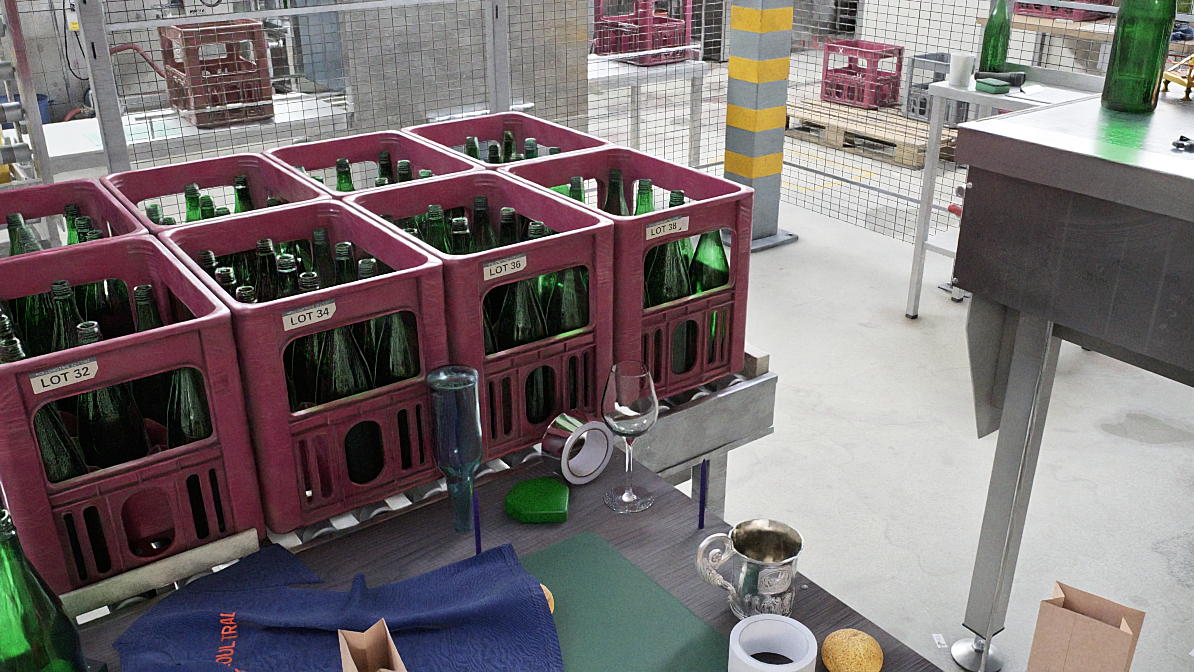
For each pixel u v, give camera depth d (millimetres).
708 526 1503
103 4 6176
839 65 8577
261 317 1338
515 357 1610
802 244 4541
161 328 1271
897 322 3766
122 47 5936
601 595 1357
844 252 4446
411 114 4170
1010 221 1615
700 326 1845
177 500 1366
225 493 1404
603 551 1444
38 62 6252
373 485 1544
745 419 1947
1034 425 1902
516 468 1656
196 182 2007
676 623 1306
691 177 1925
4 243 3795
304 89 4467
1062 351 3535
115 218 1771
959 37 6132
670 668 1232
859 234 4661
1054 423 3081
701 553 1254
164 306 1612
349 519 2046
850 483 2790
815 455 2923
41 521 1257
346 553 1448
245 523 1426
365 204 1794
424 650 1263
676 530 1495
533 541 1472
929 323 3756
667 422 1816
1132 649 956
